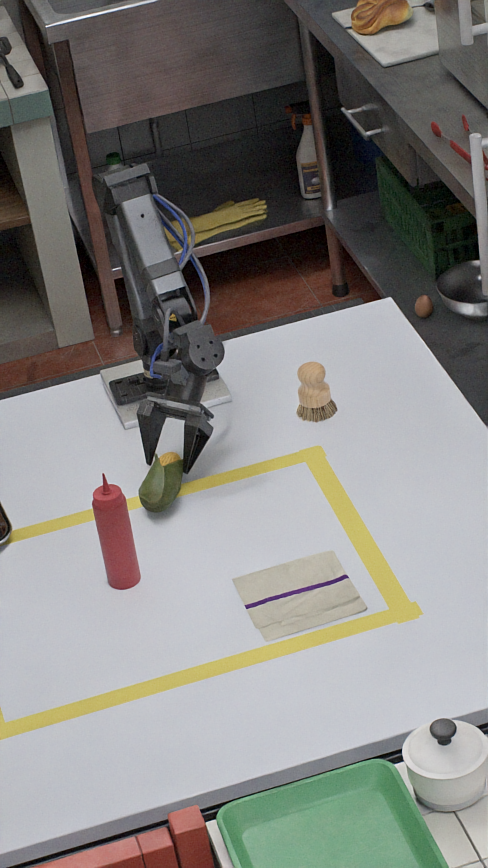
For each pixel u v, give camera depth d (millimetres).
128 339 5503
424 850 2482
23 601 3268
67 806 2866
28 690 3085
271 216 5541
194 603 3205
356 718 2935
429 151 4228
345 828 2550
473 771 2508
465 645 3035
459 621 3082
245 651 3092
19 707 3055
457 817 2553
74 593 3267
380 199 5312
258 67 5223
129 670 3092
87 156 5233
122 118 5190
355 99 4705
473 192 4041
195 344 3389
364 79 4568
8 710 3053
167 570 3284
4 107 5093
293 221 5501
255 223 5520
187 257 3545
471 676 2976
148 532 3377
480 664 2995
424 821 2505
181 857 2538
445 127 4295
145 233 3483
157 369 3378
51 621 3216
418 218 5011
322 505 3373
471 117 4318
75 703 3045
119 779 2897
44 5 5119
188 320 3476
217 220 5531
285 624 3127
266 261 5755
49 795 2889
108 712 3019
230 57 5188
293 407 3628
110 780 2898
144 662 3102
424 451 3462
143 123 5909
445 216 5180
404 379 3655
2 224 5283
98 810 2851
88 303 5695
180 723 2977
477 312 4772
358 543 3275
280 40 5202
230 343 3837
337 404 3617
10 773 2938
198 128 5965
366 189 5596
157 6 5060
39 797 2889
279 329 3855
